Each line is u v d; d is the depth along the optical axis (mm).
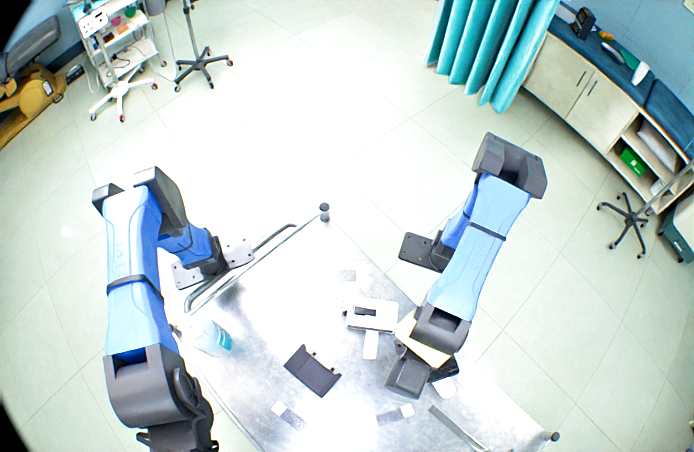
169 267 1640
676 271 1904
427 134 2160
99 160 1889
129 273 291
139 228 321
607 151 2097
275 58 2391
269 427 643
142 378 243
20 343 1282
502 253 1842
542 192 416
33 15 1653
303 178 1938
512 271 1799
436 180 2009
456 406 694
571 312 1717
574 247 1902
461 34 1723
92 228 1678
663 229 1907
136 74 2274
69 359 1329
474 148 2149
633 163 2058
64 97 2154
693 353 1617
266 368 699
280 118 2121
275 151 2005
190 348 696
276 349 720
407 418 677
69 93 2175
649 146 1907
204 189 1856
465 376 725
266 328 738
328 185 1931
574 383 1538
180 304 1565
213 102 2154
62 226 1655
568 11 1970
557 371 1566
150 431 261
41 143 1922
